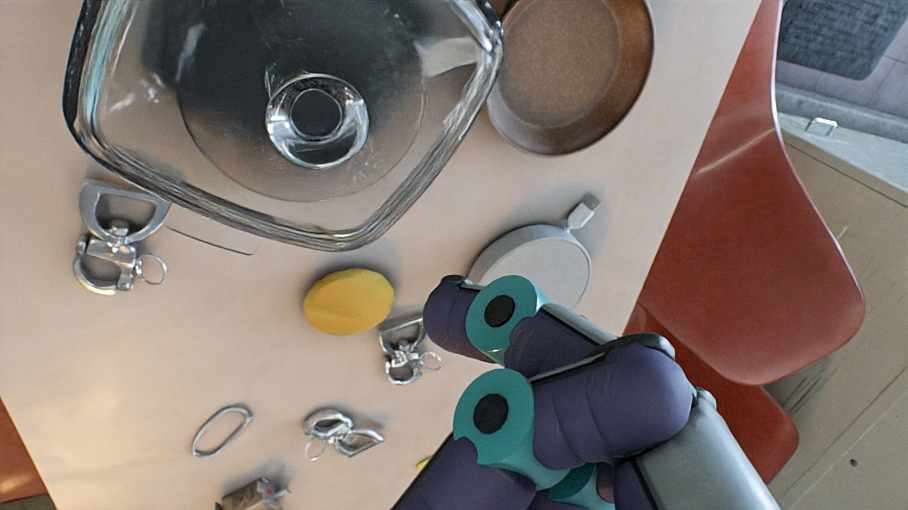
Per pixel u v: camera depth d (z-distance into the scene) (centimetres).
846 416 96.2
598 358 6.9
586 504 8.2
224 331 45.2
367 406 57.6
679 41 45.0
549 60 41.2
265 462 56.9
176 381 46.4
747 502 5.8
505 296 9.5
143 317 41.7
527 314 9.0
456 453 7.1
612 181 51.5
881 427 91.2
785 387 106.7
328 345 50.4
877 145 133.2
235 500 56.8
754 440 101.1
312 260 44.3
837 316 77.3
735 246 87.0
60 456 46.6
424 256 48.4
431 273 49.9
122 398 45.4
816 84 161.8
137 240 37.1
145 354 43.7
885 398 90.6
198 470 53.9
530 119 43.6
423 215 45.8
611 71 43.8
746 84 89.6
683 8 43.3
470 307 9.9
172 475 52.9
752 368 75.0
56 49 30.0
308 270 44.8
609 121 44.9
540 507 8.0
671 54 45.5
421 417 62.2
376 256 46.5
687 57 46.2
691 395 6.6
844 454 96.2
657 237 58.8
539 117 43.8
